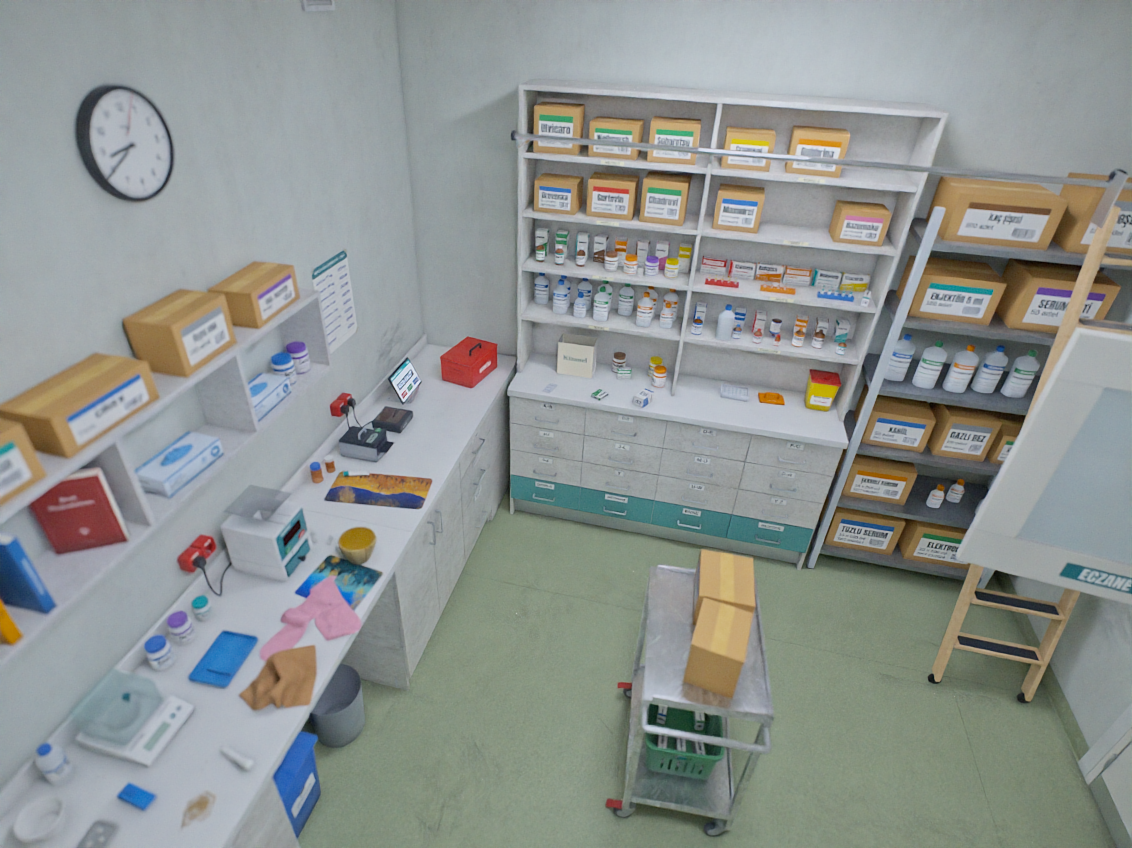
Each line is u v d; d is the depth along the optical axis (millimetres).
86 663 1935
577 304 3460
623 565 3757
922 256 2740
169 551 2198
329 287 2909
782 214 3149
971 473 3665
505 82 3153
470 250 3672
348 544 2457
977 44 2644
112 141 1722
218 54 2061
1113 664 2757
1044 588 3313
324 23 2571
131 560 2041
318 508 2766
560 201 3152
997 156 2832
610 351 3775
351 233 3023
